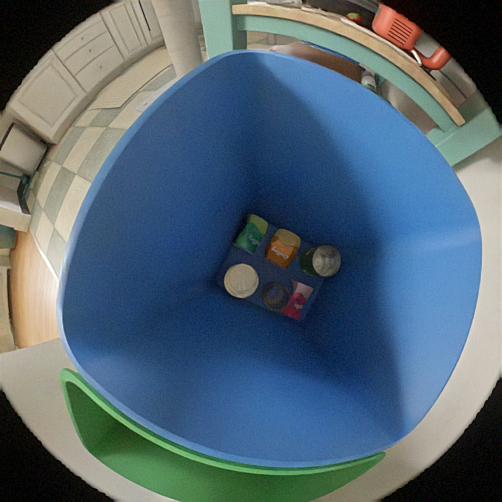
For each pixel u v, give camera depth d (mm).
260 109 144
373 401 121
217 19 70
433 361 81
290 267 482
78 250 64
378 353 174
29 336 427
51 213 513
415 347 119
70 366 194
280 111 138
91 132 559
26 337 421
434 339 96
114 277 102
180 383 97
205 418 73
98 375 59
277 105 131
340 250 411
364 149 128
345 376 195
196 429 61
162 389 82
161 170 105
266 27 82
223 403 94
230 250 486
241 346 202
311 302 471
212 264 380
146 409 59
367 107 85
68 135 574
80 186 522
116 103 569
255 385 132
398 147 98
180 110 85
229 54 75
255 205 415
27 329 433
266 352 213
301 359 228
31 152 392
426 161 85
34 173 503
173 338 150
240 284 476
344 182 192
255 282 457
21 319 436
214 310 286
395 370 128
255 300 474
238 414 88
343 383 177
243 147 208
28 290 467
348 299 319
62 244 496
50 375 118
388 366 143
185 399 83
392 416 80
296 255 486
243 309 374
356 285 314
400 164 113
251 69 95
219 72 85
